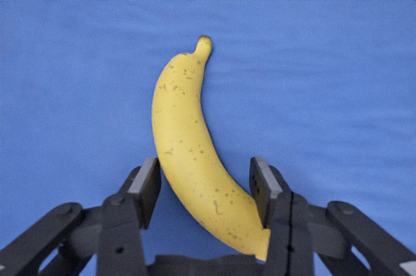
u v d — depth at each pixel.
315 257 0.131
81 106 0.168
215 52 0.170
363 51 0.161
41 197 0.153
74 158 0.158
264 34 0.171
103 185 0.152
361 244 0.068
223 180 0.114
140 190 0.095
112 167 0.155
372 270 0.065
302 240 0.062
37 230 0.072
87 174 0.155
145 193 0.099
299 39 0.167
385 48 0.160
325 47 0.164
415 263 0.061
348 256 0.084
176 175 0.111
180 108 0.122
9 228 0.150
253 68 0.165
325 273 0.129
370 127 0.147
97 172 0.155
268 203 0.097
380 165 0.141
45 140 0.164
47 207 0.151
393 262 0.061
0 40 0.190
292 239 0.063
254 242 0.108
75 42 0.183
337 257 0.083
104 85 0.171
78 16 0.190
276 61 0.164
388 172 0.139
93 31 0.184
